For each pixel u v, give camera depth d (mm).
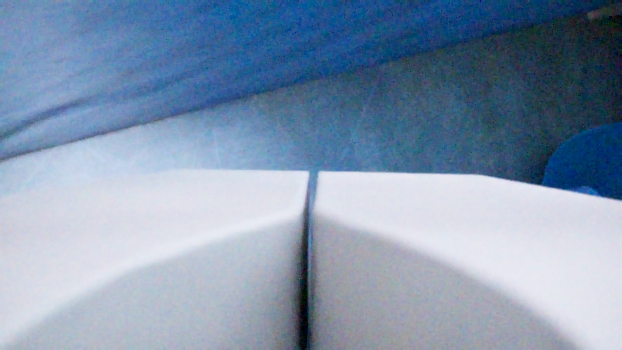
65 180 420
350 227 55
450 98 616
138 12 174
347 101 551
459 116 619
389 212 58
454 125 613
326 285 59
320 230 59
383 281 51
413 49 527
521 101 670
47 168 415
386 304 51
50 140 379
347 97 551
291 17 245
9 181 402
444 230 52
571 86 719
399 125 577
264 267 56
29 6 143
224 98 449
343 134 543
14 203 59
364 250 53
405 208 60
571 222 56
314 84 535
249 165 492
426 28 413
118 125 411
